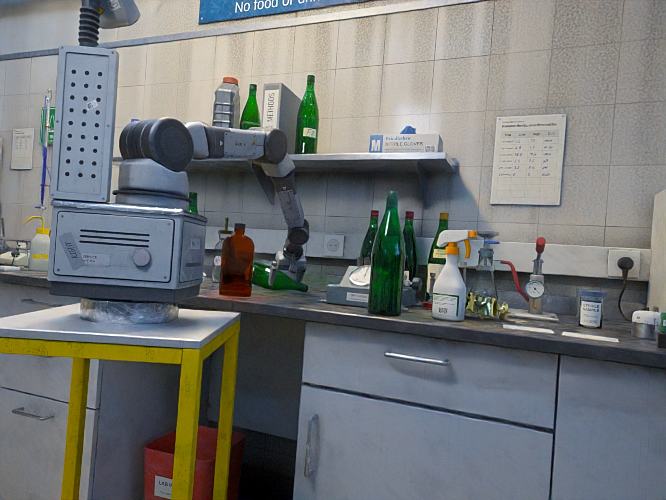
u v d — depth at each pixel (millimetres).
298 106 1908
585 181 1599
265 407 1946
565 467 1010
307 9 2006
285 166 1396
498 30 1717
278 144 1329
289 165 1411
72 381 1221
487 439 1069
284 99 1783
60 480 1554
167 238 944
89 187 943
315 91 1982
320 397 1223
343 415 1198
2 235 2680
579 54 1618
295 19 2022
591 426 994
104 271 941
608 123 1579
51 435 1576
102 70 943
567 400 1011
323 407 1219
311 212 1974
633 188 1548
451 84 1774
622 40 1572
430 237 1787
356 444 1183
